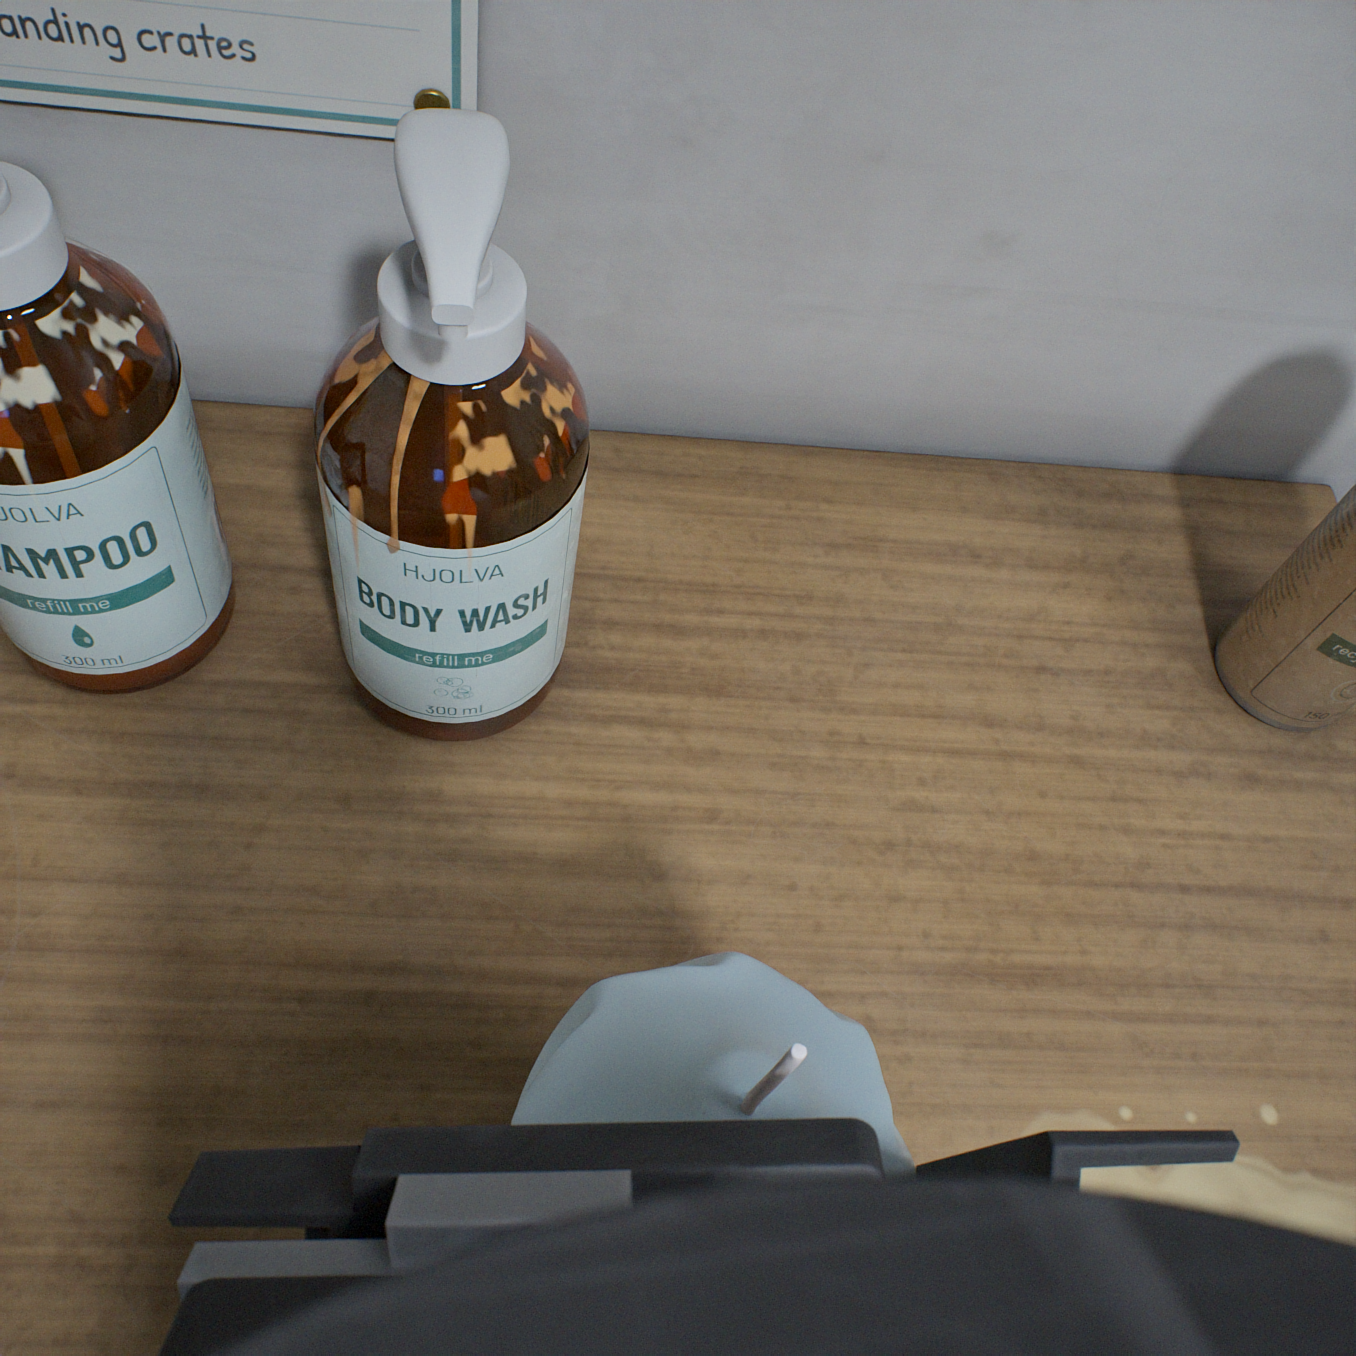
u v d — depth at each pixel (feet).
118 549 1.072
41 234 0.891
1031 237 1.294
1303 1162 1.165
